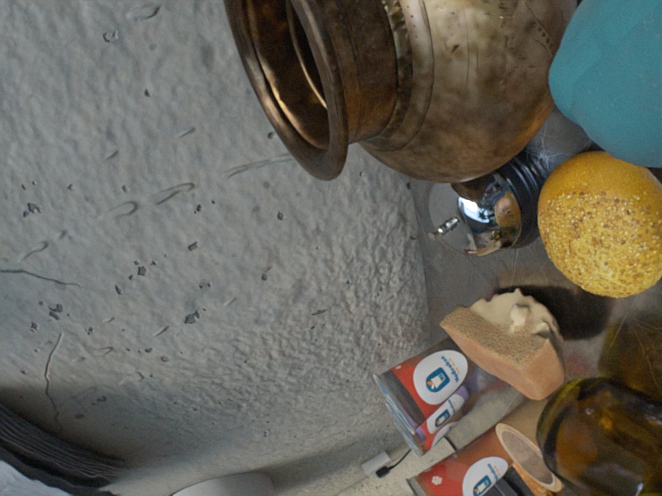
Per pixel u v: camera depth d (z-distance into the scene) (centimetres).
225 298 28.2
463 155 9.5
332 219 29.5
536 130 8.0
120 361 25.8
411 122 9.4
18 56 11.9
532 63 5.9
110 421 28.6
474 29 5.9
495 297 23.5
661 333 10.6
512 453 25.9
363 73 7.5
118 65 15.6
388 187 30.7
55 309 20.5
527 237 17.0
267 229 26.9
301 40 13.9
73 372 23.7
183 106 19.0
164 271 24.1
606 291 10.8
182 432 34.9
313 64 15.9
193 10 16.0
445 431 48.7
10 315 18.4
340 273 33.3
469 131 8.4
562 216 11.4
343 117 7.2
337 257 32.1
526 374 15.4
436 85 7.7
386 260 35.7
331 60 6.1
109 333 24.0
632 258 8.9
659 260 8.3
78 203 18.3
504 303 21.7
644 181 8.3
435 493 29.9
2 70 11.7
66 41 13.1
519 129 7.7
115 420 28.8
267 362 35.1
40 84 13.5
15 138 14.0
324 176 10.8
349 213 30.1
